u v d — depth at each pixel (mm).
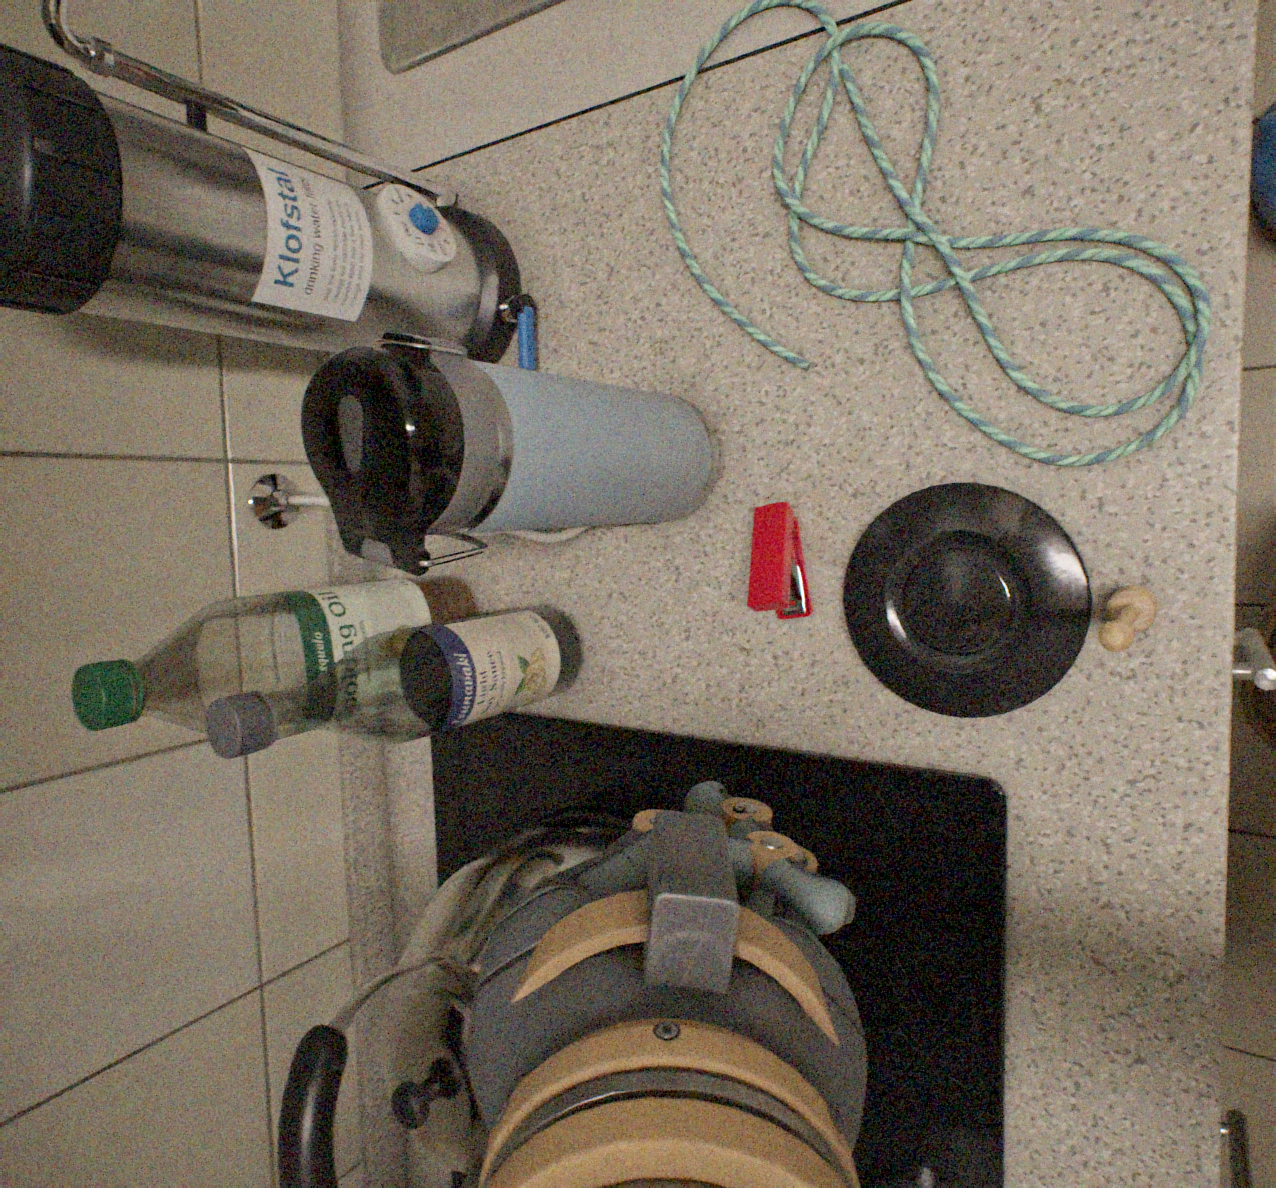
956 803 467
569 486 412
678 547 560
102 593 556
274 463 660
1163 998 427
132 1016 578
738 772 540
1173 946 423
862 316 481
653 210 549
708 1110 117
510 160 609
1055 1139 461
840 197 482
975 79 439
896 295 465
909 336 461
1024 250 433
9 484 510
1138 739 423
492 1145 131
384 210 520
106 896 562
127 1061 576
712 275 530
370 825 726
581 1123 118
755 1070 127
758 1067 128
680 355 547
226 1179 638
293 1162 386
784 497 516
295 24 664
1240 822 1130
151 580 582
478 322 595
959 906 471
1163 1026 428
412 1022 466
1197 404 399
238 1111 645
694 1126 114
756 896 213
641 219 554
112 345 557
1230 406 392
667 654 571
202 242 427
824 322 493
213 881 624
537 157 596
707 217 528
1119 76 405
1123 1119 442
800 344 502
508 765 648
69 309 415
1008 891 463
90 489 548
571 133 578
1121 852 432
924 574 460
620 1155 112
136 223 400
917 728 483
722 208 522
